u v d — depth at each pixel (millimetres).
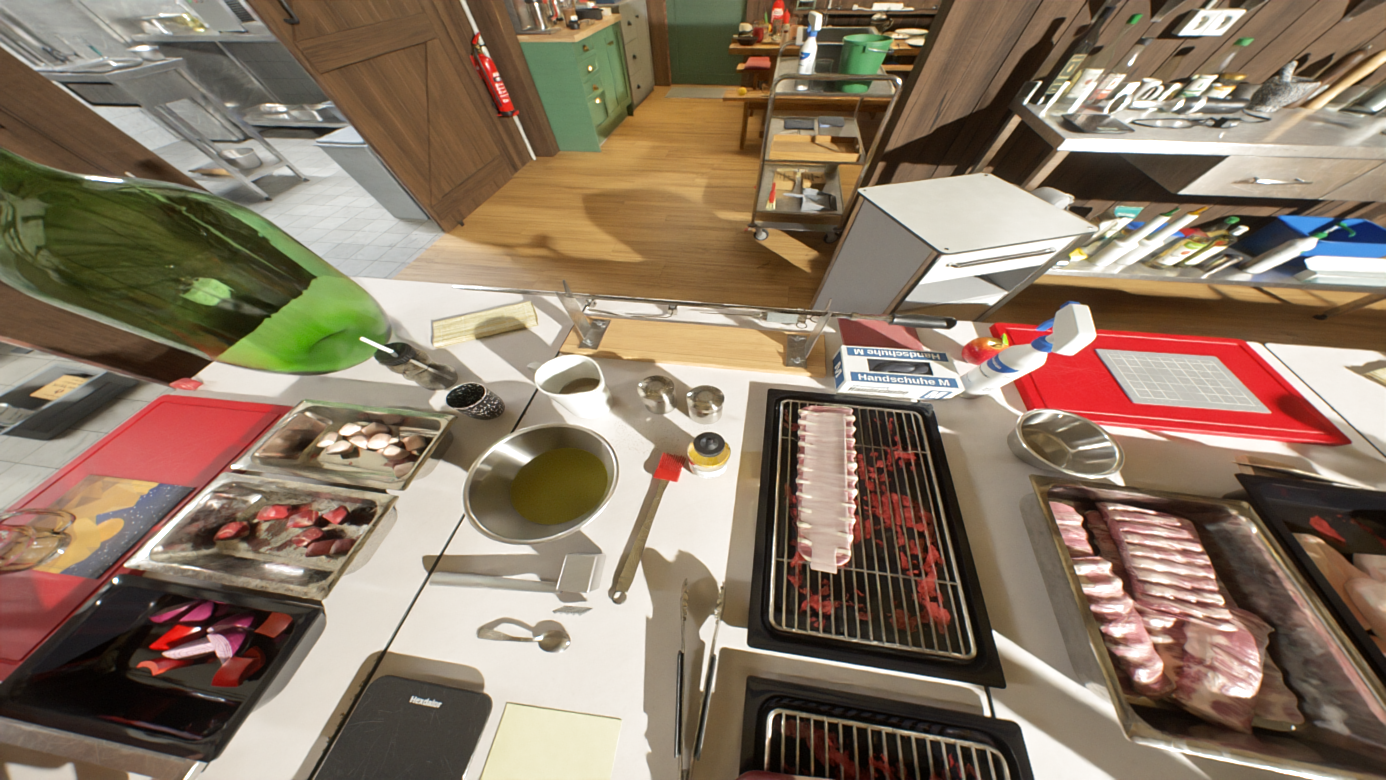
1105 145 1191
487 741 427
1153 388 705
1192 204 1813
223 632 472
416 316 908
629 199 2735
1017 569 531
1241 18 1221
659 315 895
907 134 1651
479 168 2618
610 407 713
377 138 1905
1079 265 1738
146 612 509
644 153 3297
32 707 408
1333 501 559
